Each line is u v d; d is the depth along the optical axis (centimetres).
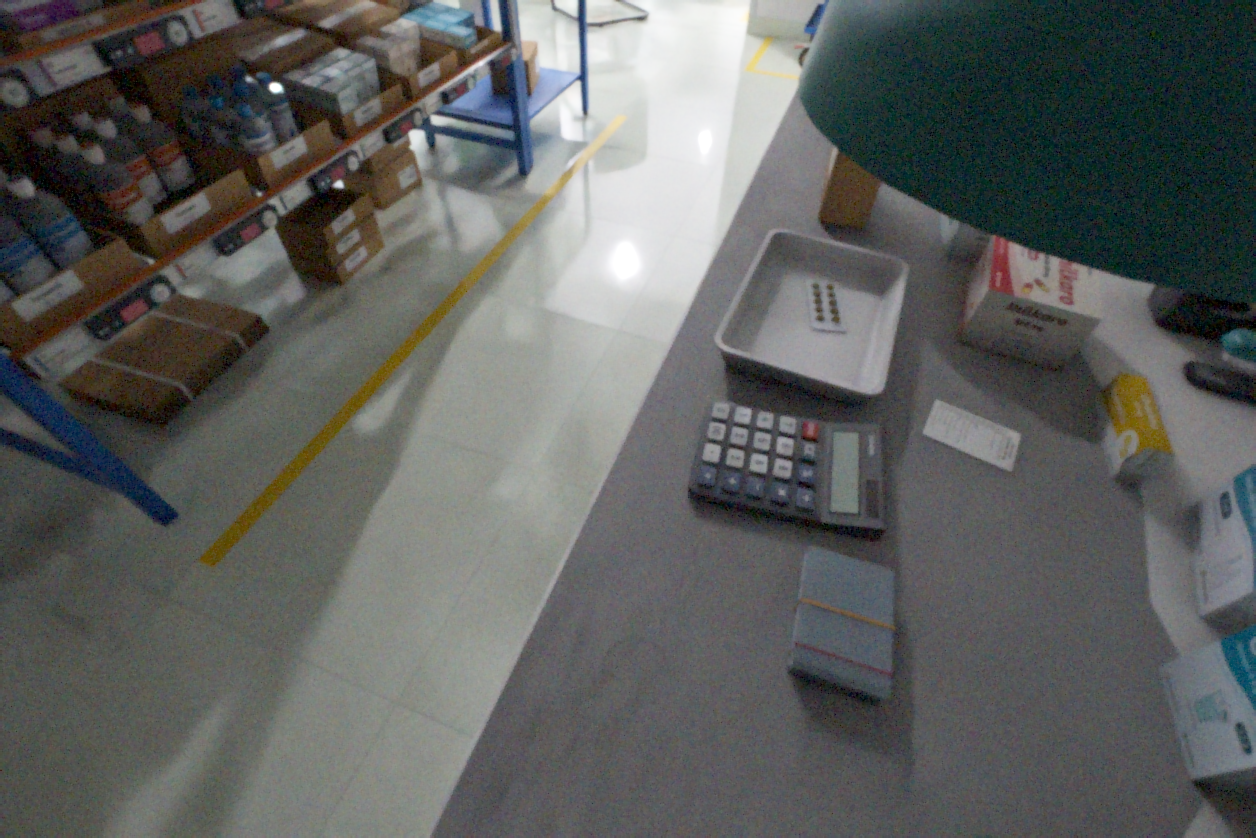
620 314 192.4
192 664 117.5
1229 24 7.0
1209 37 7.1
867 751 35.0
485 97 260.1
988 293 55.0
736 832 32.3
